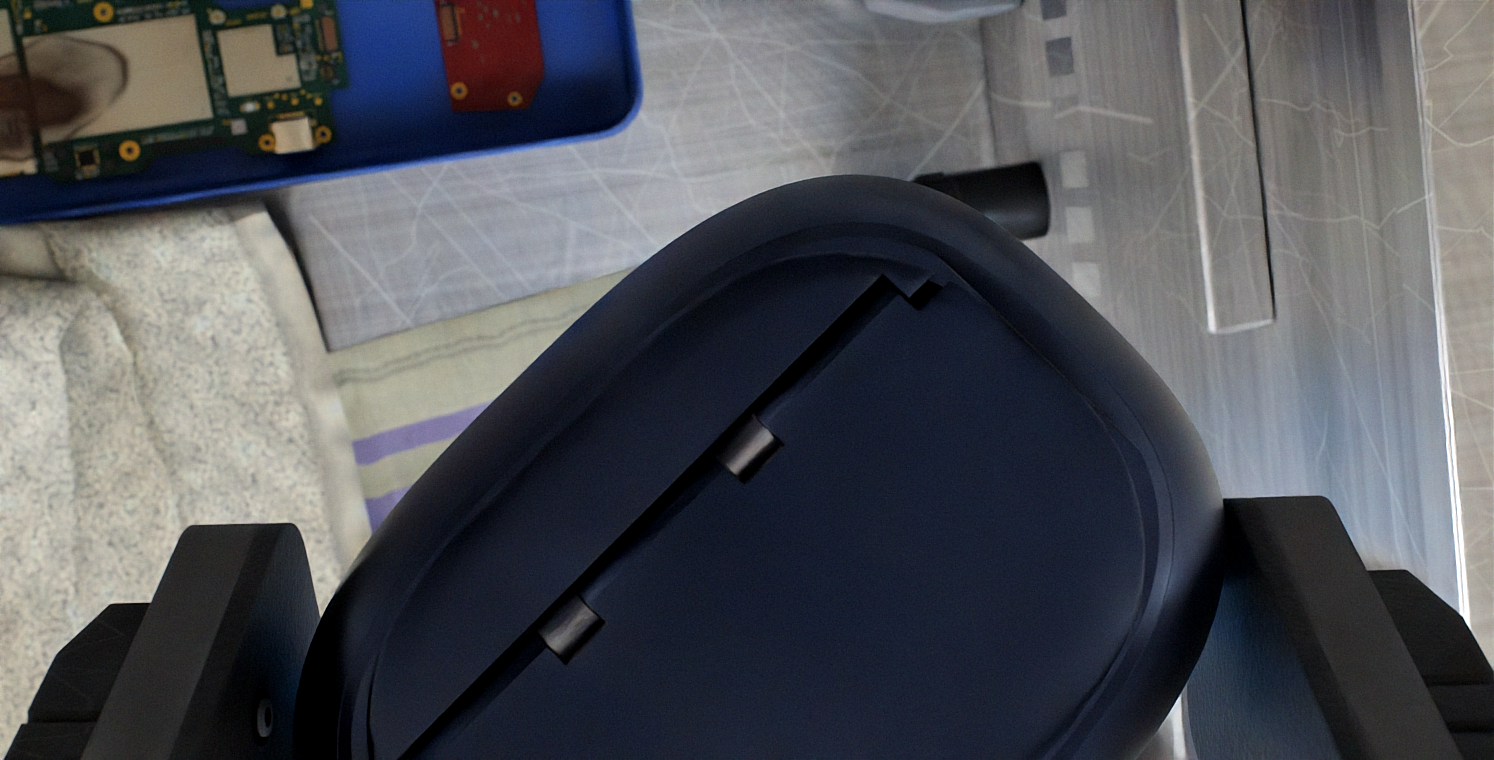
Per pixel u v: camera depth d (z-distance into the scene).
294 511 0.424
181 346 0.411
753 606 0.099
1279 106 0.270
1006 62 0.415
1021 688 0.098
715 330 0.101
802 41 0.435
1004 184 0.398
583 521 0.100
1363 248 0.250
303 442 0.423
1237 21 0.277
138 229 0.391
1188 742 0.467
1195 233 0.313
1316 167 0.261
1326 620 0.100
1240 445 0.309
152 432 0.411
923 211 0.105
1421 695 0.094
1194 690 0.121
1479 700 0.100
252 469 0.420
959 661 0.098
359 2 0.416
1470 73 0.219
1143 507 0.100
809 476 0.100
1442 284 0.223
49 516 0.393
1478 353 0.225
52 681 0.103
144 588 0.406
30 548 0.394
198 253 0.397
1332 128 0.253
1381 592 0.108
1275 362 0.288
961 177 0.400
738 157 0.436
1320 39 0.253
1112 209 0.356
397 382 0.430
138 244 0.390
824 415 0.100
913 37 0.439
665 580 0.099
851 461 0.100
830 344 0.101
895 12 0.399
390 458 0.432
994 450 0.100
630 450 0.100
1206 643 0.118
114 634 0.107
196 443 0.415
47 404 0.382
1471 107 0.220
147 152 0.411
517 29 0.422
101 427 0.398
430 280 0.429
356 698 0.099
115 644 0.106
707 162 0.435
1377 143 0.241
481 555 0.099
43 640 0.396
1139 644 0.099
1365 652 0.098
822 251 0.102
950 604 0.098
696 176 0.435
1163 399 0.104
